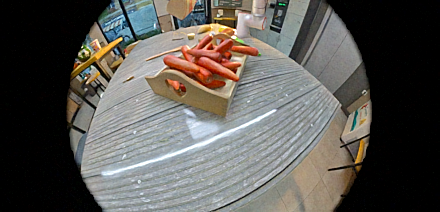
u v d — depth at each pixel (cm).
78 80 112.4
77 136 82.6
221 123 26.5
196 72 27.5
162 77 23.1
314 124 25.5
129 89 35.8
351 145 66.7
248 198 16.0
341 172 62.1
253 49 34.3
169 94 29.3
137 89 35.4
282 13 131.9
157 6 122.3
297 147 21.8
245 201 15.6
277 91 33.9
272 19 161.5
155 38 92.2
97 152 18.4
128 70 47.4
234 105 29.9
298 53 180.9
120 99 32.3
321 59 140.4
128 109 29.1
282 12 130.4
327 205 45.8
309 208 50.4
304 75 42.8
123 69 49.6
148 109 29.1
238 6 166.7
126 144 21.7
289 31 143.2
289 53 172.2
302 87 36.4
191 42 65.8
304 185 65.8
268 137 23.9
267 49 59.7
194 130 25.2
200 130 25.3
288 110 28.9
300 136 23.5
